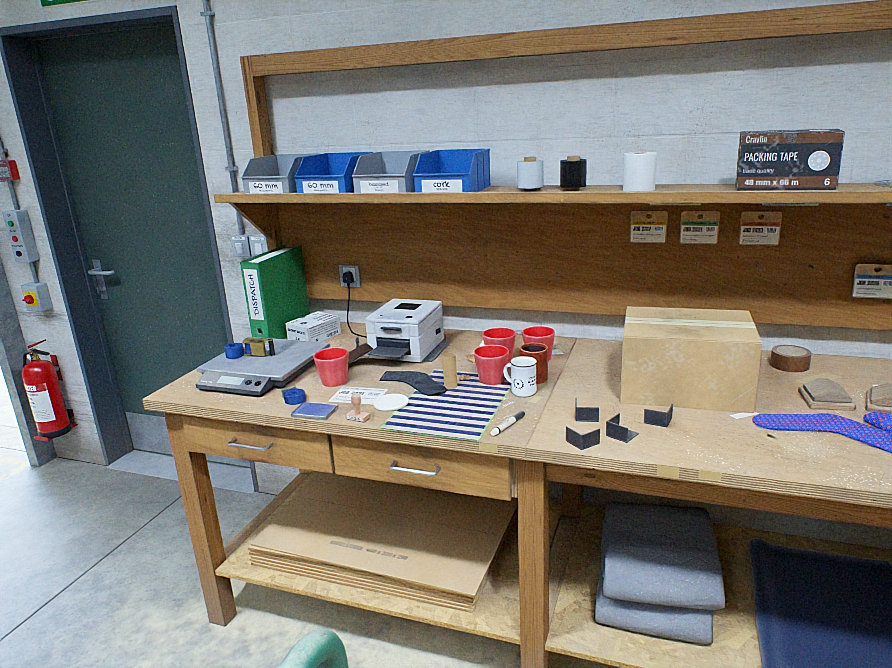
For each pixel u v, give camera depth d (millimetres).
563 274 2240
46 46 2897
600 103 2069
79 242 3180
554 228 2198
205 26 2437
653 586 1826
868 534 2233
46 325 3261
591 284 2219
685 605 1807
